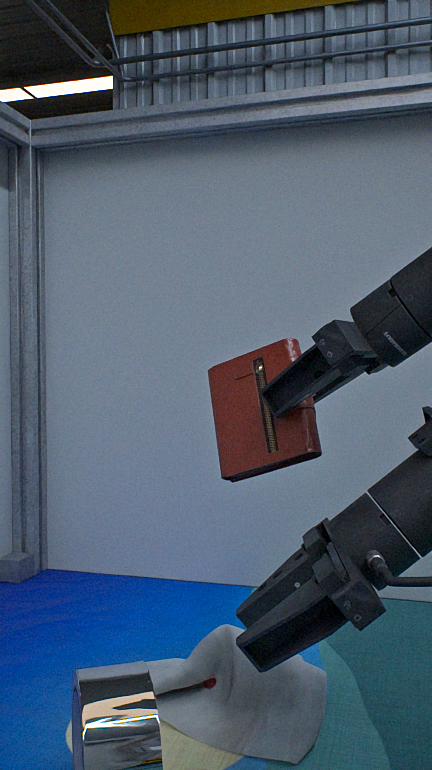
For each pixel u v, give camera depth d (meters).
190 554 1.026
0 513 1.035
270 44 2.977
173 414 1.028
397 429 0.938
